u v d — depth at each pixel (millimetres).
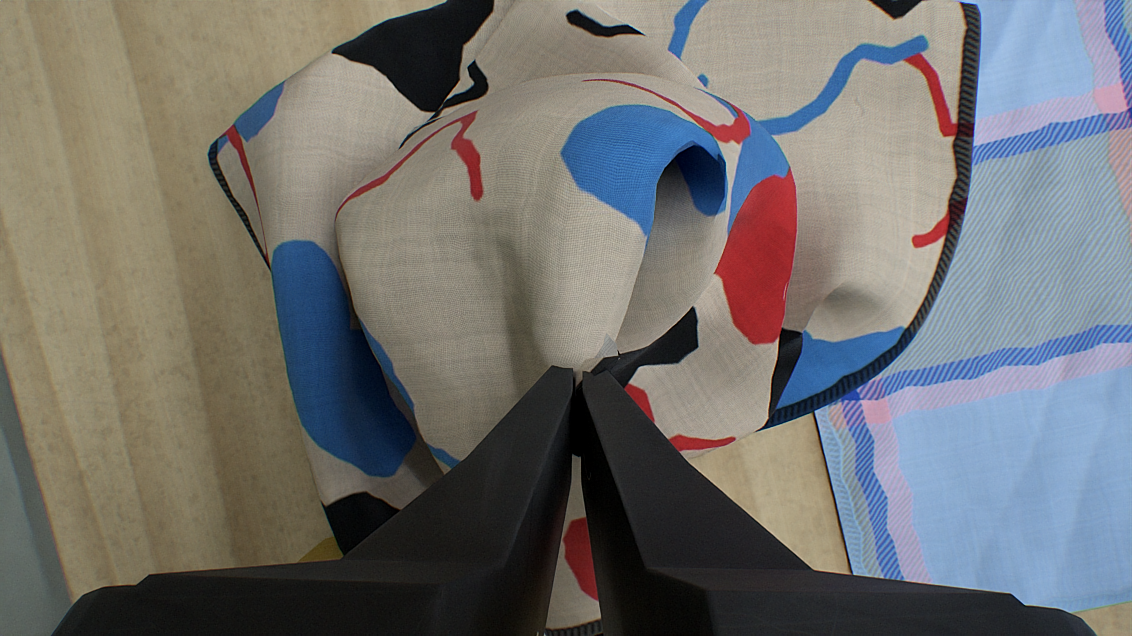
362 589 51
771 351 175
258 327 210
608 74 146
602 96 117
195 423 214
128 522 220
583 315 114
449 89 193
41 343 220
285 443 211
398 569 62
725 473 195
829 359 186
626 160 105
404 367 145
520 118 122
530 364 136
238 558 216
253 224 202
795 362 186
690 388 183
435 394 146
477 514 79
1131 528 181
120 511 220
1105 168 176
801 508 193
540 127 116
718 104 152
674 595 60
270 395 211
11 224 218
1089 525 182
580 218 108
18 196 217
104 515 221
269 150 181
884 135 181
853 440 189
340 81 185
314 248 175
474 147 127
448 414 147
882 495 189
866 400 188
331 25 201
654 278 130
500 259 126
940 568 188
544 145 114
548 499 96
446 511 80
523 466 89
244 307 210
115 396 217
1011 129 179
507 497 82
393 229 137
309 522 212
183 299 212
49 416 221
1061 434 182
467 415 147
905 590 52
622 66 175
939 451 186
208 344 212
